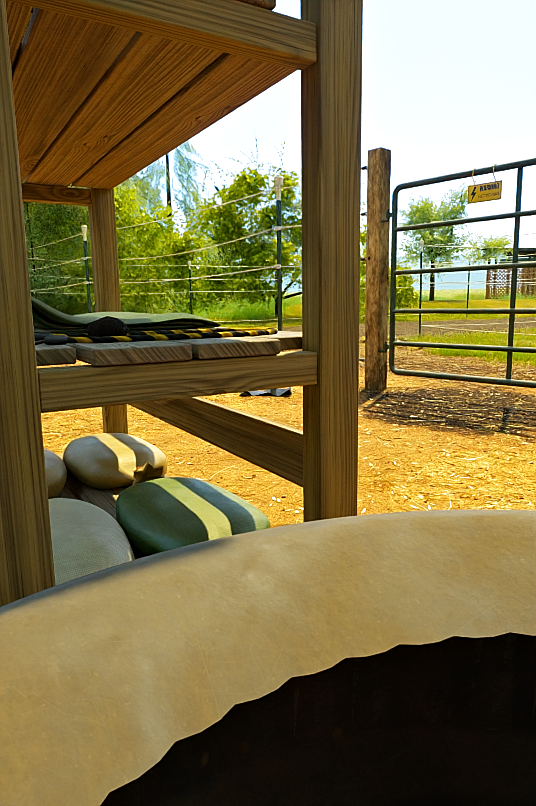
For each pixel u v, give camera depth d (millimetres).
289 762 335
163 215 15077
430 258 22577
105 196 1697
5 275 556
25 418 584
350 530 277
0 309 558
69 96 939
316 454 799
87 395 618
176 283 15953
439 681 347
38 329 957
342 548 266
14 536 594
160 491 1138
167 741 178
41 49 766
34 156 1311
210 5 630
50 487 1321
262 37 667
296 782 327
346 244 766
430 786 330
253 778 324
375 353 3794
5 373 568
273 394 3699
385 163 3606
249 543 262
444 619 239
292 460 932
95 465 1399
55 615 205
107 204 1703
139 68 832
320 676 335
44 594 223
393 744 348
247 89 920
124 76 860
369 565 259
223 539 268
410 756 343
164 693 191
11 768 156
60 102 966
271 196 17303
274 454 980
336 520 288
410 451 2261
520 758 340
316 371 775
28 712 171
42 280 13467
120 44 755
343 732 349
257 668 208
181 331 878
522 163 2946
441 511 298
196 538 951
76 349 681
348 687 344
